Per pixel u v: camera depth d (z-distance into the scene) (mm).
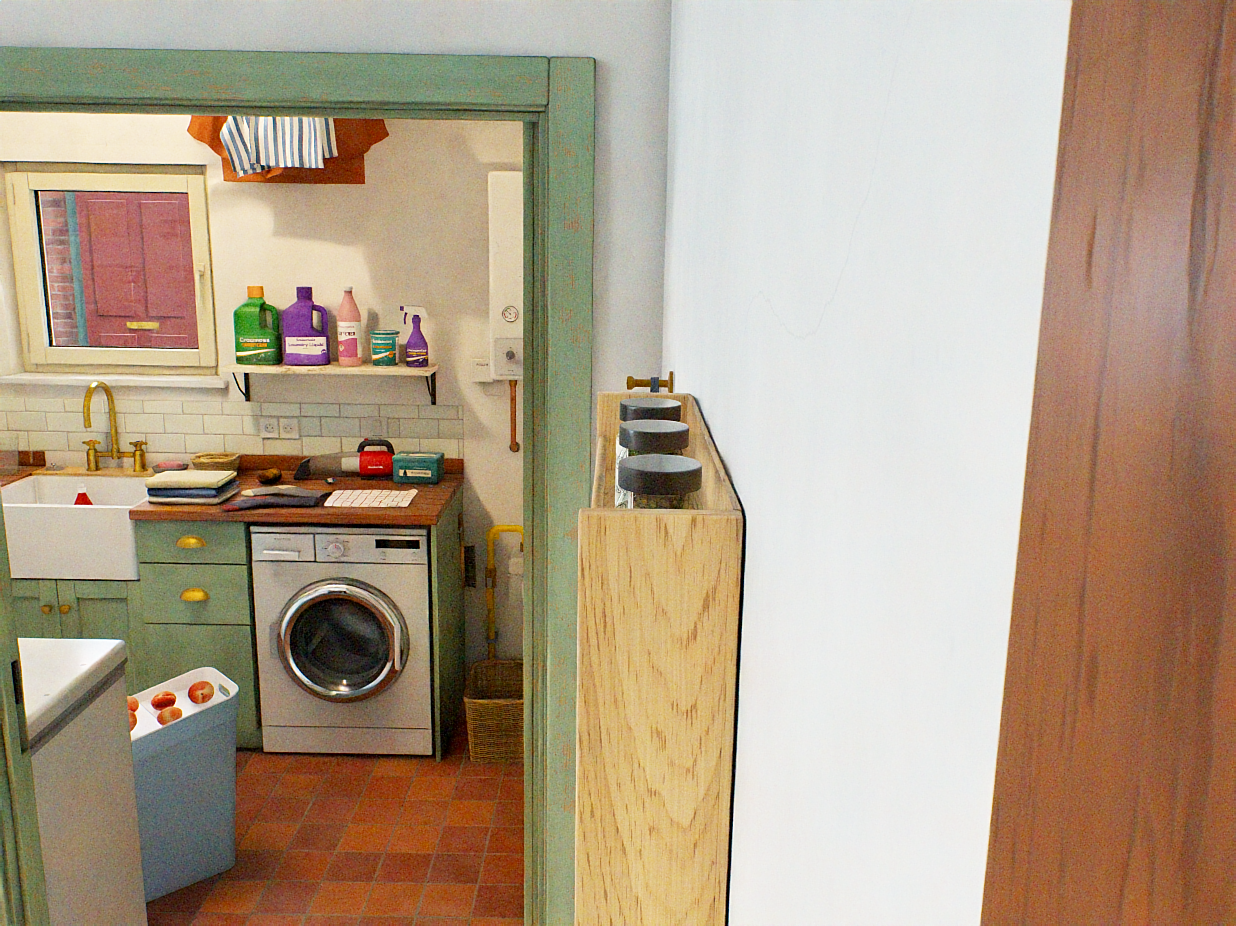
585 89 1578
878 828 262
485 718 3639
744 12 593
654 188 1625
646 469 614
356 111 1626
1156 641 98
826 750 328
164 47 1583
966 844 197
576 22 1573
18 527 3555
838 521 316
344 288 3814
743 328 570
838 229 324
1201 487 91
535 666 1907
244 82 1578
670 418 840
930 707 221
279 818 3326
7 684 1847
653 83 1591
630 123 1604
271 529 3531
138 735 2806
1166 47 98
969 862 195
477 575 4175
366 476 3943
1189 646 93
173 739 2841
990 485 188
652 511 541
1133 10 105
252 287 3802
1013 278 178
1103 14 112
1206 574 90
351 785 3530
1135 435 103
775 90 465
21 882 1918
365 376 4004
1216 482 89
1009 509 178
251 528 3531
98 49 1568
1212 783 89
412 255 3906
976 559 194
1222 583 88
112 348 4069
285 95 1582
